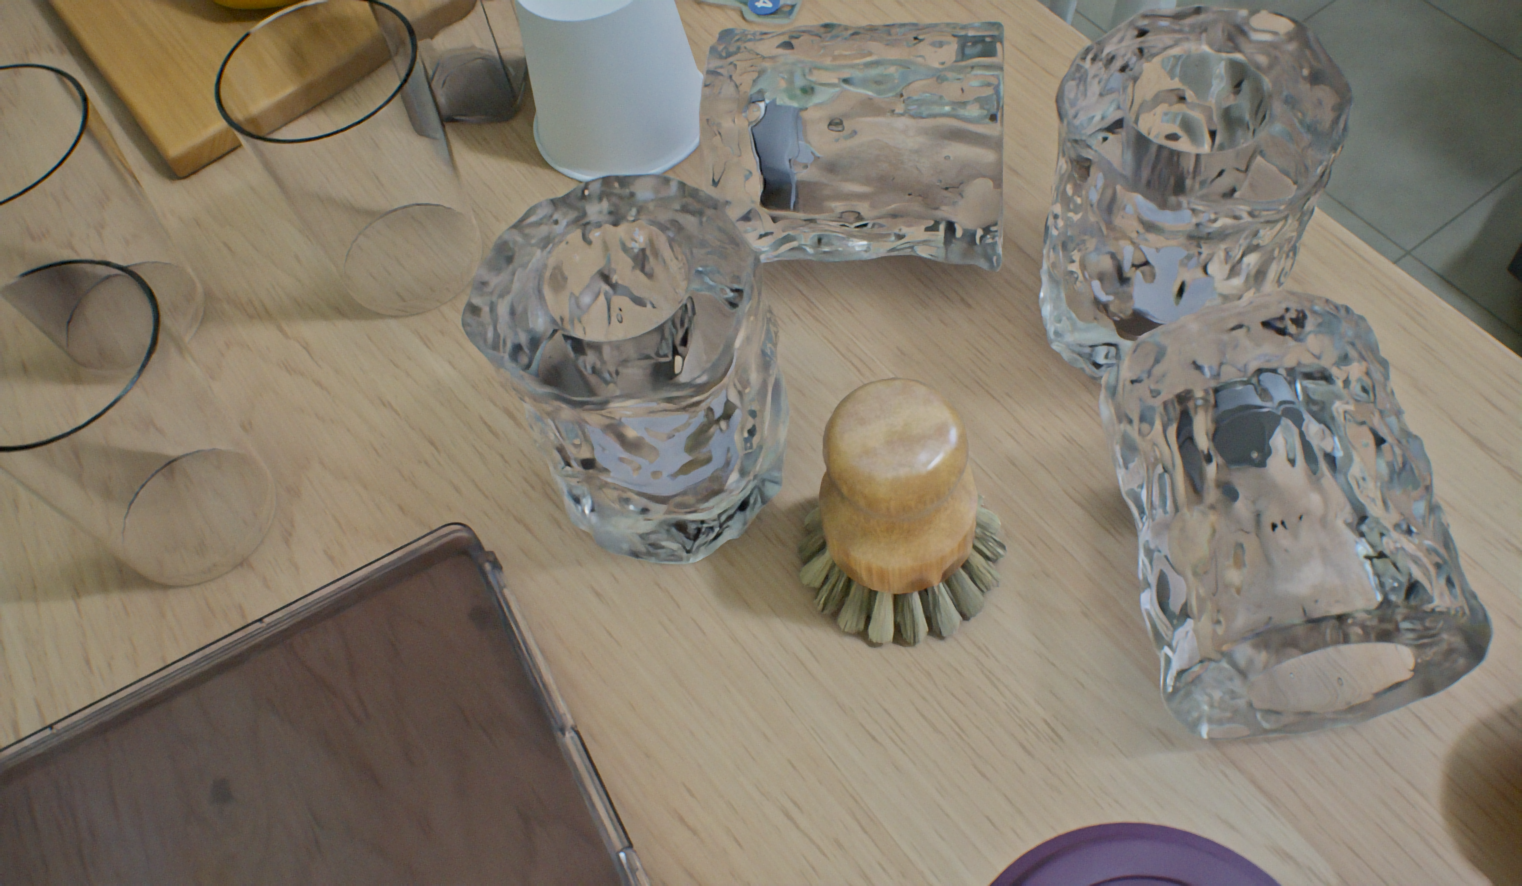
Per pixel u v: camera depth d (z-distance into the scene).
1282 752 0.412
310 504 0.499
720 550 0.470
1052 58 0.577
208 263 0.568
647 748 0.435
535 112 0.594
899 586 0.422
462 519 0.488
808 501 0.476
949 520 0.411
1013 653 0.438
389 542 0.486
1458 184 1.444
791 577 0.461
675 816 0.422
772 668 0.445
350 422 0.516
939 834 0.410
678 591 0.463
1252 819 0.403
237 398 0.528
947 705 0.431
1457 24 1.566
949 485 0.388
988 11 0.597
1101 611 0.443
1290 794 0.405
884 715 0.432
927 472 0.382
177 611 0.481
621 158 0.558
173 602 0.483
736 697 0.441
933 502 0.389
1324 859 0.394
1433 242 1.408
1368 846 0.395
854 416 0.394
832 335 0.513
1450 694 0.416
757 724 0.435
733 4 0.614
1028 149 0.552
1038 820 0.409
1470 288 1.373
